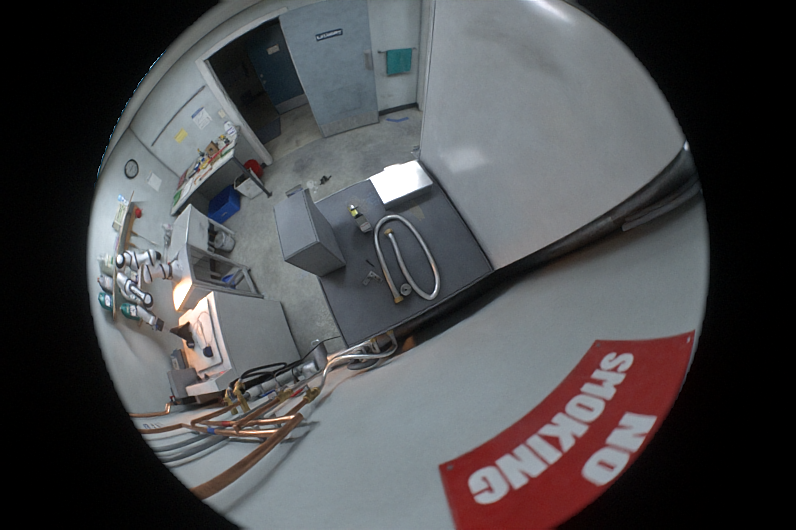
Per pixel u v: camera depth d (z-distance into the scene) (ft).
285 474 0.405
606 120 0.390
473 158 1.775
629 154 0.357
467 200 2.311
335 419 1.075
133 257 1.151
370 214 2.616
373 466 0.476
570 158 0.795
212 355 2.392
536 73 0.601
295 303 5.755
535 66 0.563
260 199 7.003
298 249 1.550
